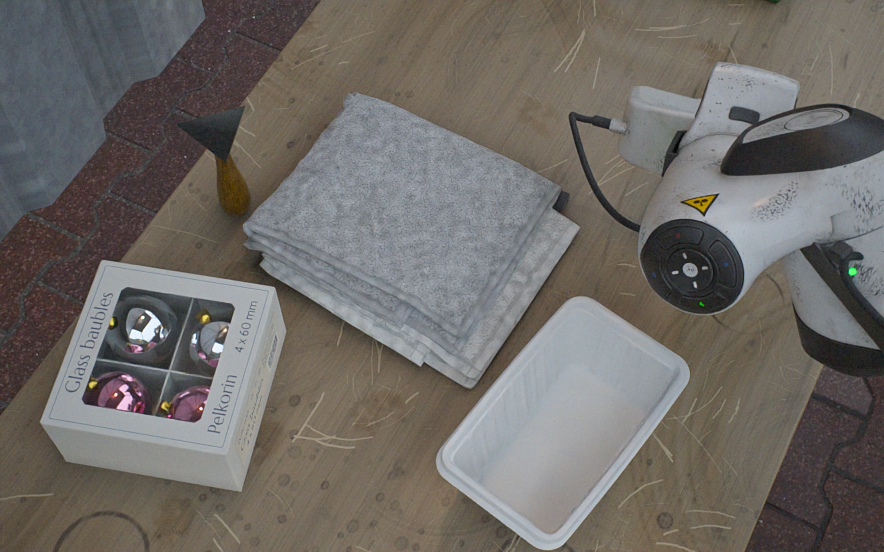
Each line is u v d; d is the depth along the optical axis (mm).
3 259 2149
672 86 1222
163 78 2342
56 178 1046
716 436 1037
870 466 1935
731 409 1049
